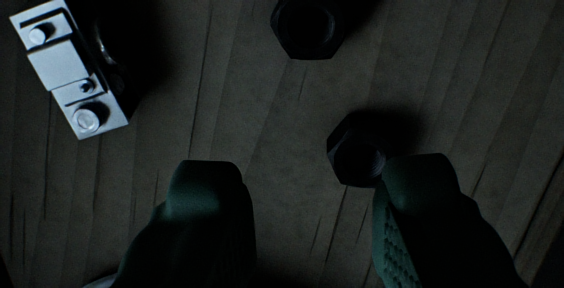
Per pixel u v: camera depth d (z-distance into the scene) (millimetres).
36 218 378
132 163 357
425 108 333
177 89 335
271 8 312
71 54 287
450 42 316
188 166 152
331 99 333
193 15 316
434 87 327
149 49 325
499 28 311
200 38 321
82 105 305
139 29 321
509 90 326
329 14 292
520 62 319
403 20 312
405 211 144
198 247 138
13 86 339
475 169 348
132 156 355
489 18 309
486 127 336
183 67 329
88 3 306
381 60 322
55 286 402
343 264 382
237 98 335
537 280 1487
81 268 394
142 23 319
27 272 398
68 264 393
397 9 309
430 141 341
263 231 374
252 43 321
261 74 328
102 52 297
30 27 288
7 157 359
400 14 310
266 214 368
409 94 329
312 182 357
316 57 302
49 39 290
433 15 310
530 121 333
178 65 328
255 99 335
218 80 331
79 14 294
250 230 156
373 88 329
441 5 307
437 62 321
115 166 359
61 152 356
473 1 306
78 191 368
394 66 323
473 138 339
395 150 324
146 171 359
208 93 335
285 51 302
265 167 354
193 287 127
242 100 336
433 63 321
